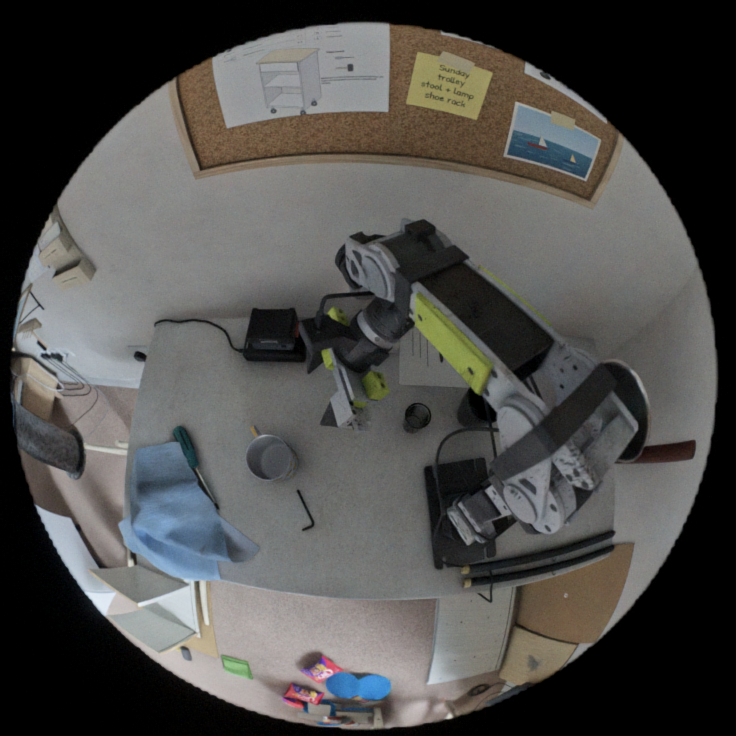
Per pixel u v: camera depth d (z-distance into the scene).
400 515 0.559
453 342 0.219
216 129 0.286
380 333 0.377
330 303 0.714
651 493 0.548
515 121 0.260
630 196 0.301
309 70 0.218
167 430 0.608
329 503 0.566
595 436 0.202
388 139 0.324
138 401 0.630
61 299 0.604
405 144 0.330
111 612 0.837
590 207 0.354
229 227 0.482
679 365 0.492
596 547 0.509
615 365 0.472
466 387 0.653
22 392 0.845
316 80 0.235
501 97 0.230
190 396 0.638
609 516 0.535
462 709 0.719
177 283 0.625
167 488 0.529
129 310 0.717
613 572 0.586
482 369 0.200
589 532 0.526
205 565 0.503
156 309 0.723
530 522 0.215
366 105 0.274
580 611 0.643
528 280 0.582
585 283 0.554
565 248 0.474
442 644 0.962
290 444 0.606
